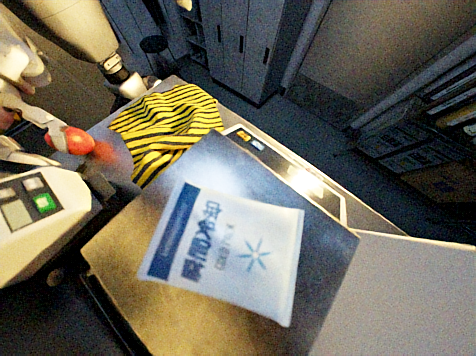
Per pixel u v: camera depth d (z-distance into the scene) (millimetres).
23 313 130
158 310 104
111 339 163
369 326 120
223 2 790
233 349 97
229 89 1440
